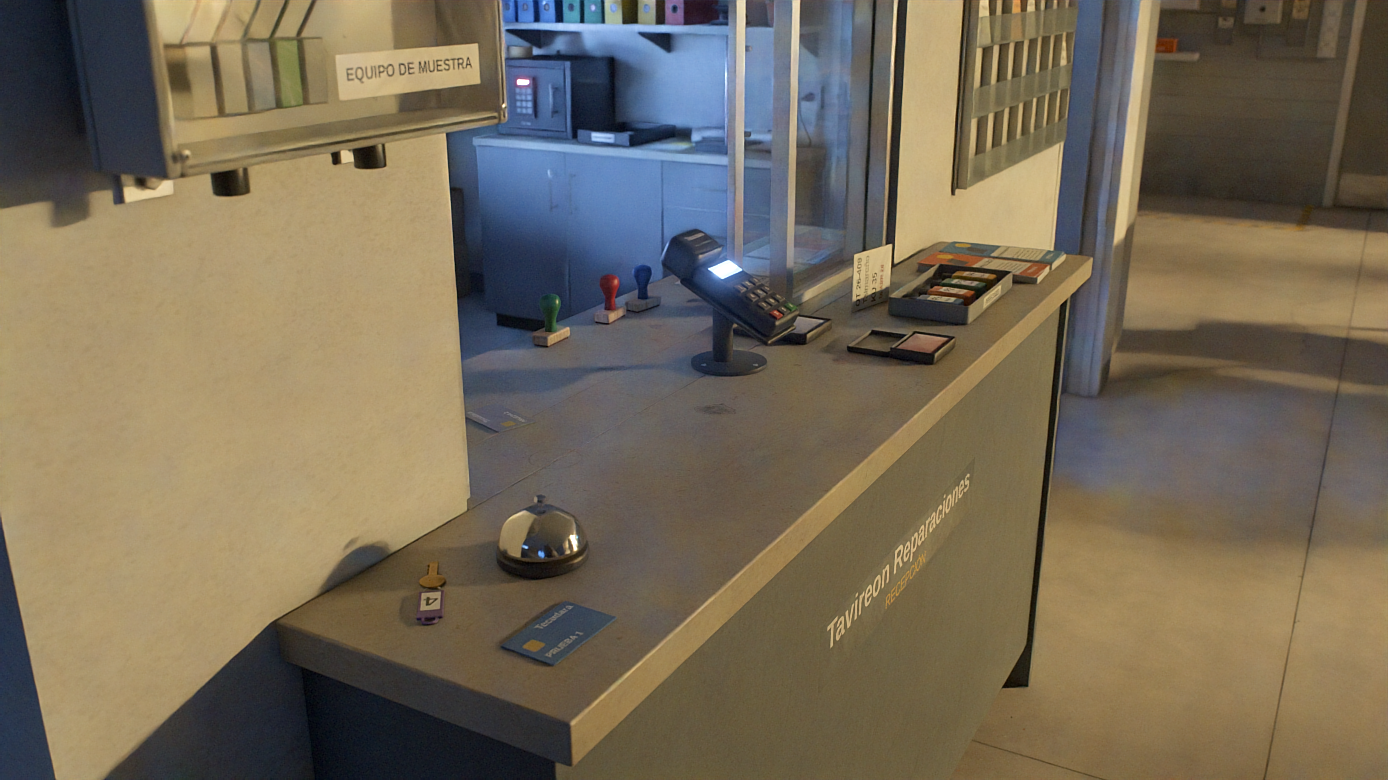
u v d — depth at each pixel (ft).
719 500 4.004
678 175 14.553
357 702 3.298
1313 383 14.406
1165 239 22.163
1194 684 8.336
